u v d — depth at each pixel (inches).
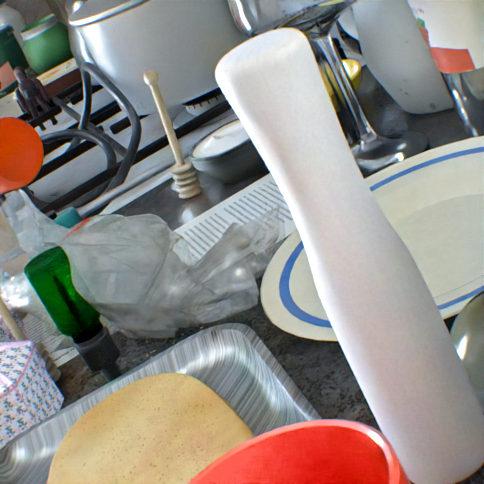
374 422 19.55
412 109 31.95
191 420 20.39
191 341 24.25
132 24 39.29
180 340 26.15
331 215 15.14
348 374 21.40
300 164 14.82
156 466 19.50
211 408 20.43
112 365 25.26
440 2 26.13
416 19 27.35
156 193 36.86
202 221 32.42
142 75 40.40
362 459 12.87
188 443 19.68
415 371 15.98
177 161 34.50
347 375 21.38
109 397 22.78
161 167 36.22
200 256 30.11
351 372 21.41
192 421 20.34
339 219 15.16
